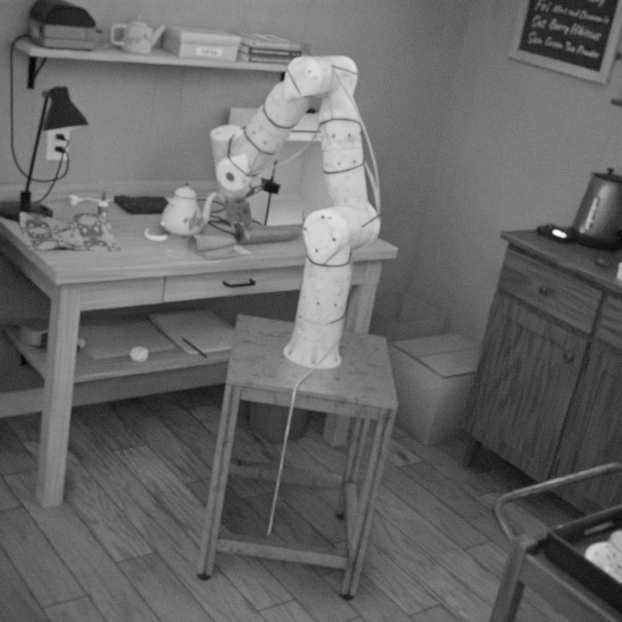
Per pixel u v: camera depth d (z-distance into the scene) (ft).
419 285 14.161
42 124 9.628
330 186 8.711
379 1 12.081
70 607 8.554
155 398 12.280
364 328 11.402
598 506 10.269
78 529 9.585
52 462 9.637
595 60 11.444
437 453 12.166
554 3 11.826
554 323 10.563
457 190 13.408
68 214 10.272
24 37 9.792
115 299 9.366
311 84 8.357
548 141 12.129
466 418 11.662
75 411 11.662
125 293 9.403
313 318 8.805
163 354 10.910
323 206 11.968
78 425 11.379
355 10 11.930
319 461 11.523
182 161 11.370
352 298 11.320
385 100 12.741
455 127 13.333
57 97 9.334
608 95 11.395
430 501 11.112
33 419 11.338
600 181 10.759
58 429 9.528
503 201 12.783
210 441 11.535
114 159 10.869
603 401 10.133
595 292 10.060
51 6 9.326
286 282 10.491
